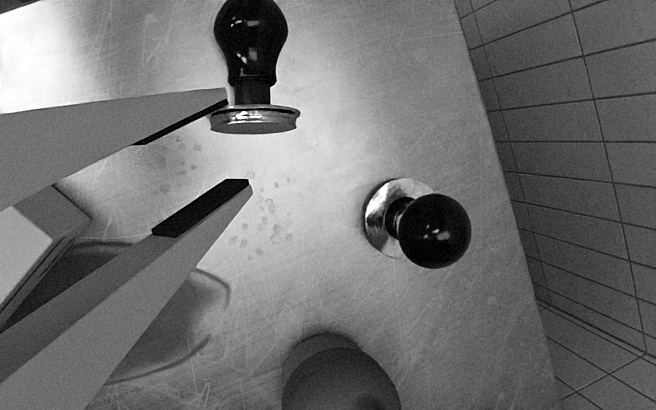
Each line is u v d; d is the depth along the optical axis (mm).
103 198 344
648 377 751
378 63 377
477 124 401
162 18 340
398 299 402
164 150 350
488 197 410
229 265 369
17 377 81
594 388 774
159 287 112
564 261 962
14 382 81
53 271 341
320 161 376
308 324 388
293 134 369
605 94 703
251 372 382
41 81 327
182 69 347
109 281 105
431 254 308
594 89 720
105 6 330
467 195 405
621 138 703
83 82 333
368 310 397
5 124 79
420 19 381
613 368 803
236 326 375
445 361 418
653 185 674
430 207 311
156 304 112
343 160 380
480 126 401
